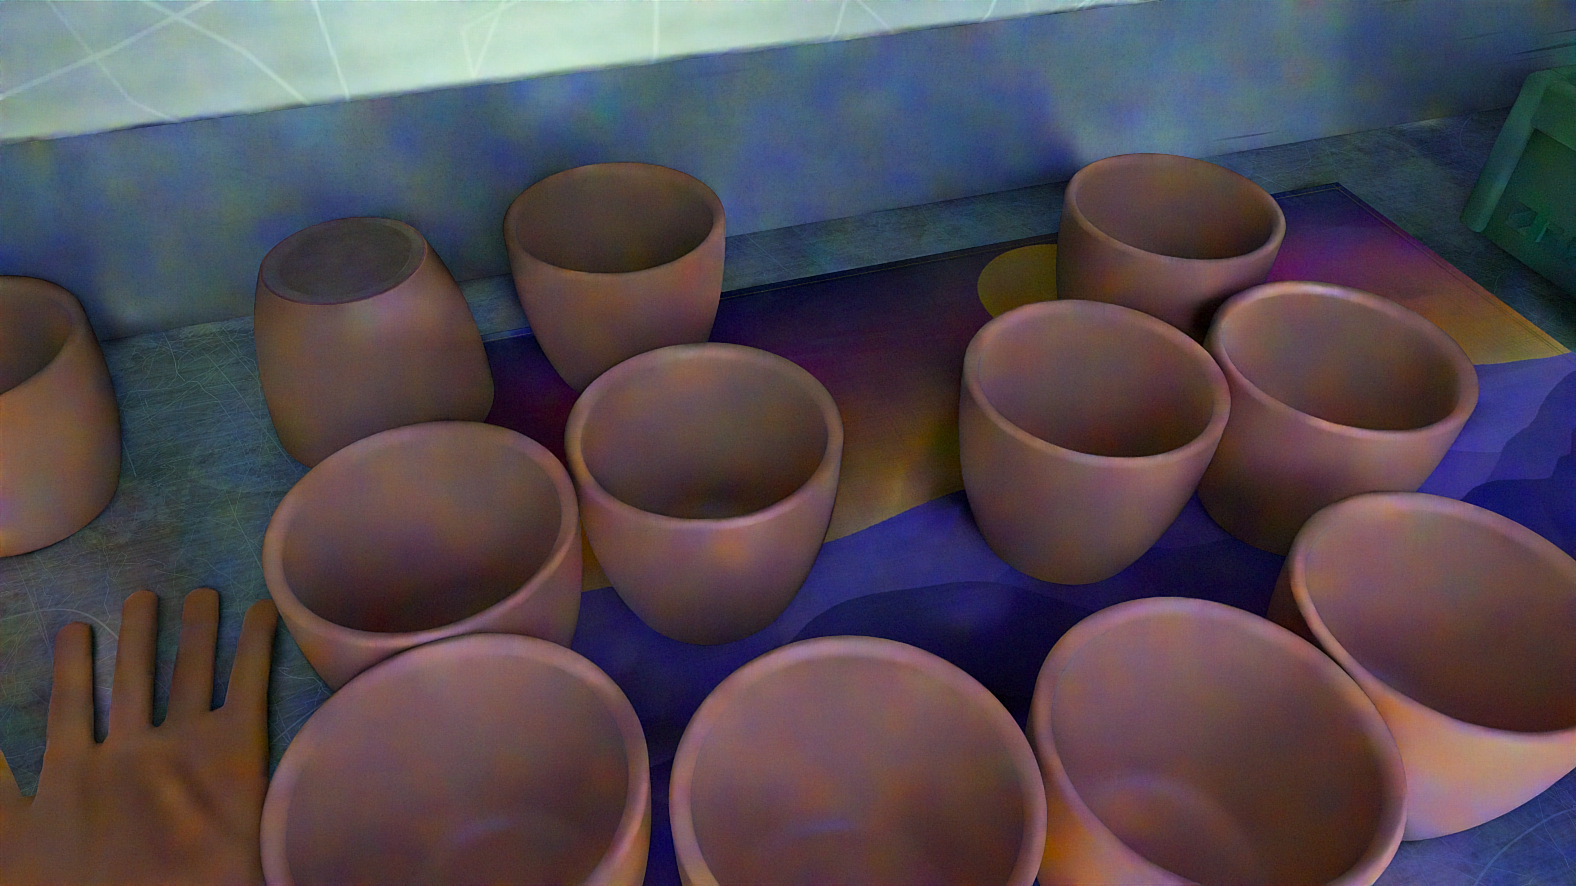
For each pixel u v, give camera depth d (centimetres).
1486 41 93.2
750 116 75.9
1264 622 41.0
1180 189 67.8
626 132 73.7
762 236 78.5
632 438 53.7
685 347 52.6
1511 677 46.1
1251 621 41.1
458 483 50.1
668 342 61.0
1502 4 91.2
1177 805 45.5
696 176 77.5
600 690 38.6
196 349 68.1
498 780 43.8
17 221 65.0
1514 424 64.7
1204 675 43.3
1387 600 49.0
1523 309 73.4
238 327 69.8
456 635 40.3
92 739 47.6
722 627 49.8
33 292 56.0
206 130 65.2
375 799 40.8
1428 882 44.3
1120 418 58.1
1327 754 40.2
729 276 74.8
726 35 6.2
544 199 63.9
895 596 54.5
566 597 44.4
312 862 36.8
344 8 5.5
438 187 72.0
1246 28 84.5
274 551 42.9
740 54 72.8
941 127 81.4
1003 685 50.8
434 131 69.5
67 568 55.2
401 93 5.9
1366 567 48.2
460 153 71.0
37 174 63.7
